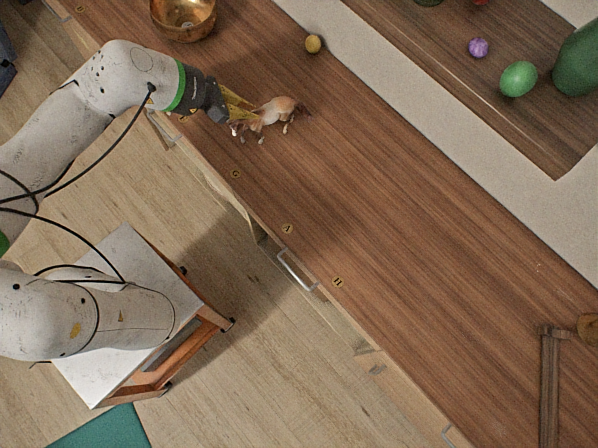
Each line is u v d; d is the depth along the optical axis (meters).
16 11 2.276
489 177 1.088
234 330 1.762
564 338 0.980
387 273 1.044
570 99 0.629
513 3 0.688
